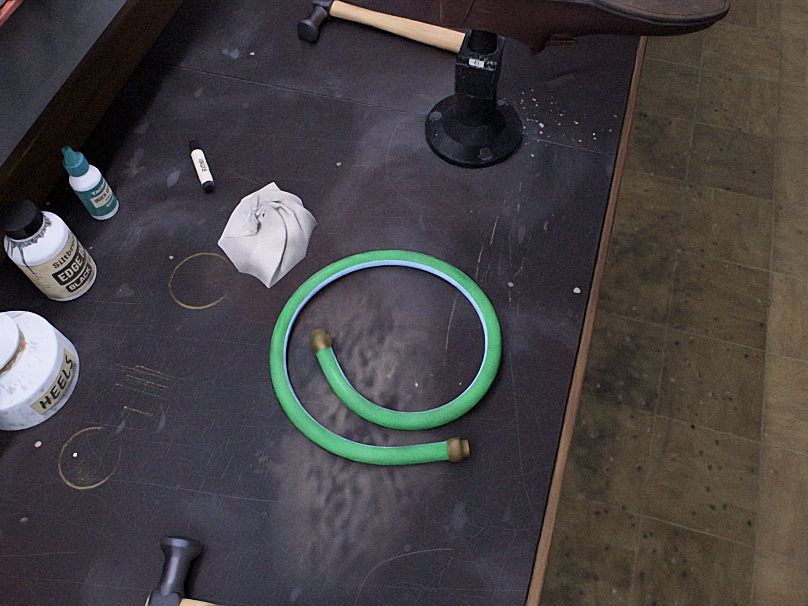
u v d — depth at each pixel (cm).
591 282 76.1
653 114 204.7
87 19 85.7
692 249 180.7
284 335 71.7
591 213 79.9
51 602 60.9
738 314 170.7
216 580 61.4
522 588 60.2
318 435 66.0
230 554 62.5
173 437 68.2
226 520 64.0
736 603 138.3
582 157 84.1
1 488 66.2
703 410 158.8
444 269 74.8
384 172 84.0
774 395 159.9
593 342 168.4
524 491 64.4
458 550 62.0
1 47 73.9
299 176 84.2
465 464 65.8
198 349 73.0
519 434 67.1
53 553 63.0
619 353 166.6
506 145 83.8
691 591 139.8
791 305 171.4
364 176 83.8
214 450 67.4
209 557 62.4
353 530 63.2
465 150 83.4
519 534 62.5
